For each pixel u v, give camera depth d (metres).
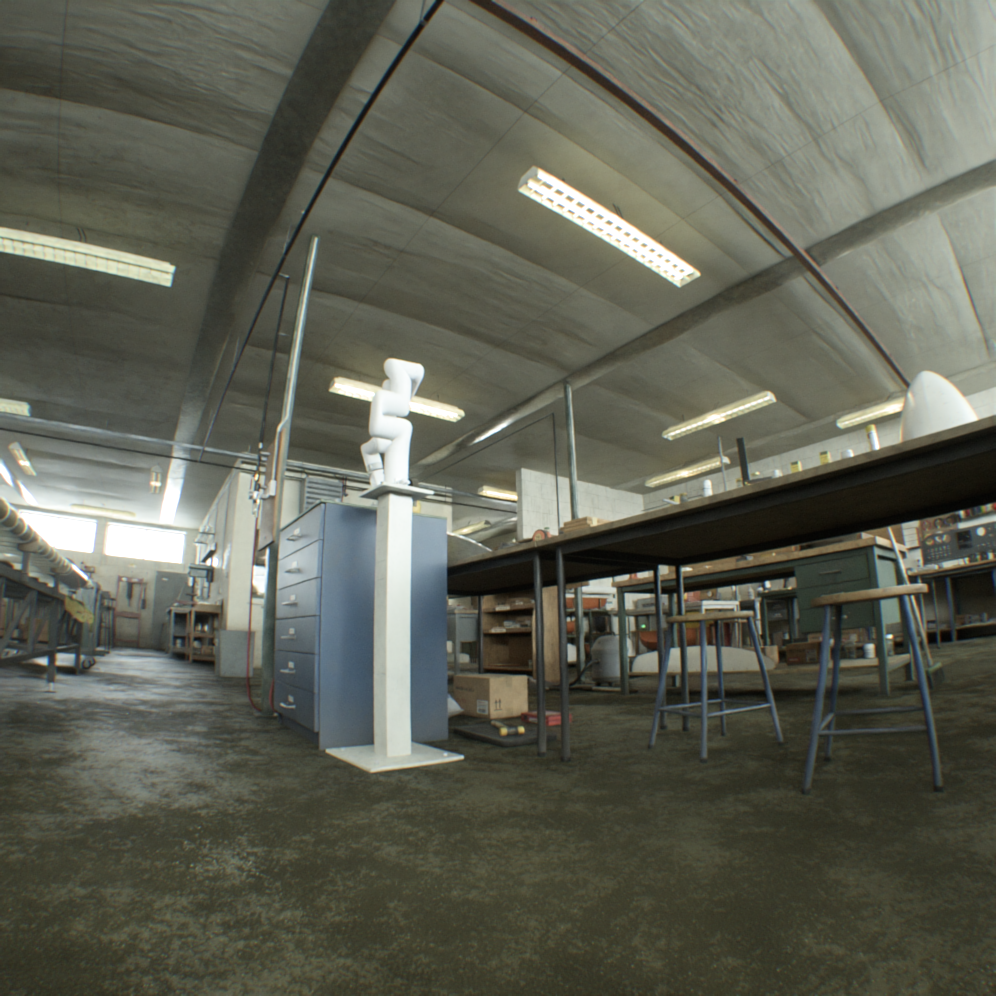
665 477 8.627
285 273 3.853
